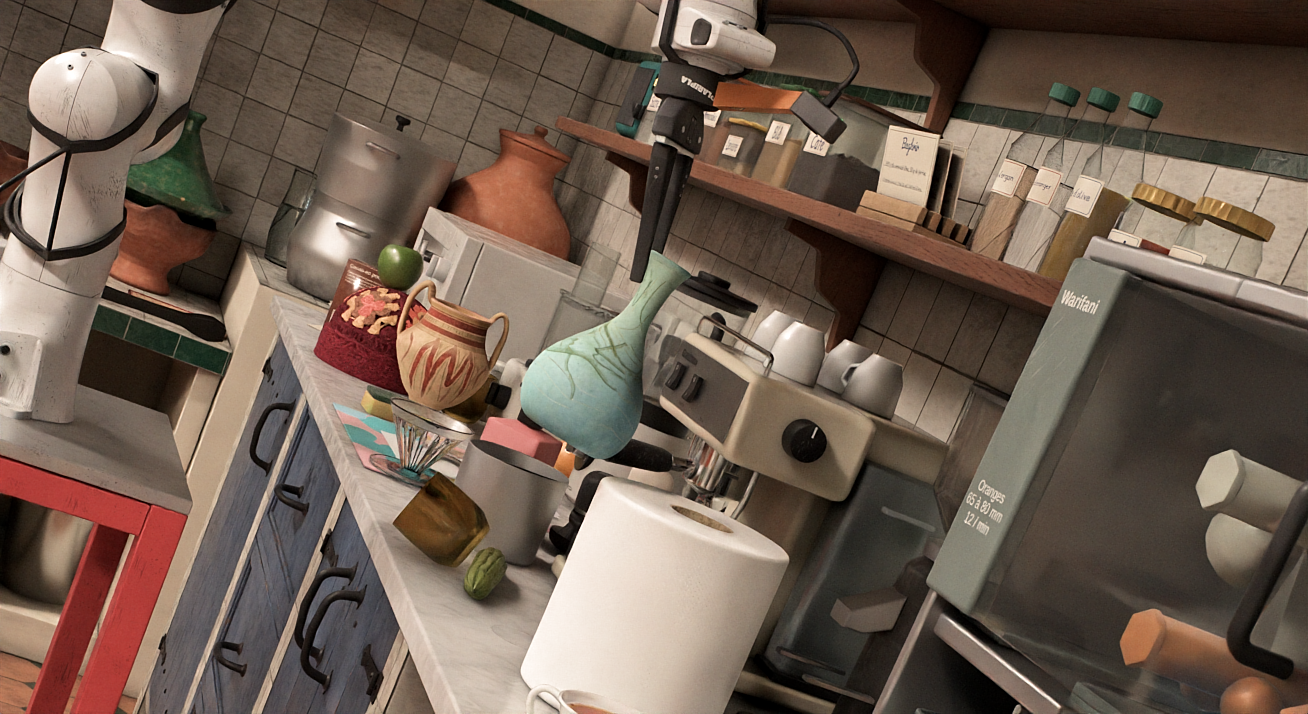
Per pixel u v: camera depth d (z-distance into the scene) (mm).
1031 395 1137
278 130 4365
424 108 4421
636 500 1730
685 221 3570
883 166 2274
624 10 4457
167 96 2066
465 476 2245
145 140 2042
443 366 2954
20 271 2048
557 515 2667
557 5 4420
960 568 1150
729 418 1981
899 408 2485
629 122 3532
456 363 2957
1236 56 2018
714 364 2074
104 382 4432
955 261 1884
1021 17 2409
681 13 1729
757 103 1746
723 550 1695
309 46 4325
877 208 2247
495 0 4384
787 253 3033
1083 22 2264
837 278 2661
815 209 2274
